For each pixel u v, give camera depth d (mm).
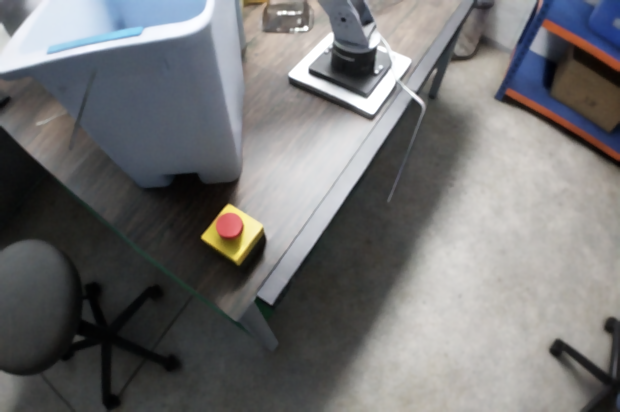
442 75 1530
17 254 735
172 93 427
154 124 478
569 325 1170
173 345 1178
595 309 1189
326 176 647
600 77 1311
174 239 595
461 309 1222
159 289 1226
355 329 1202
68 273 722
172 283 1280
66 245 1347
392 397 1095
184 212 618
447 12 890
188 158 563
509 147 1546
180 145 529
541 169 1492
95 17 509
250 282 561
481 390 1088
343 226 1377
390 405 1083
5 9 546
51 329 658
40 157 683
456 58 1812
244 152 673
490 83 1738
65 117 732
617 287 1224
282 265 577
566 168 1496
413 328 1198
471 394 1085
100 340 1030
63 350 668
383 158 1516
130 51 332
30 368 623
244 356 1164
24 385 1082
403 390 1104
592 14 1194
